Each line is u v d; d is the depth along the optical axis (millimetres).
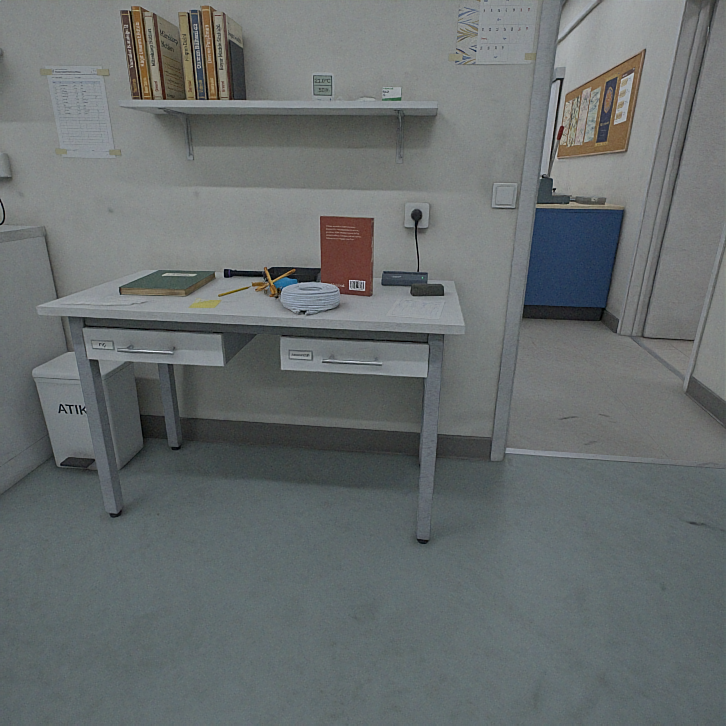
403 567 1566
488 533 1720
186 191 1925
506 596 1466
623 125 4004
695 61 3224
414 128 1765
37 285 2011
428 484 1583
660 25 3485
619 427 2456
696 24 3160
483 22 1637
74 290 2116
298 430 2213
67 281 2105
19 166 1964
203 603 1428
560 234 4005
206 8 1535
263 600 1440
